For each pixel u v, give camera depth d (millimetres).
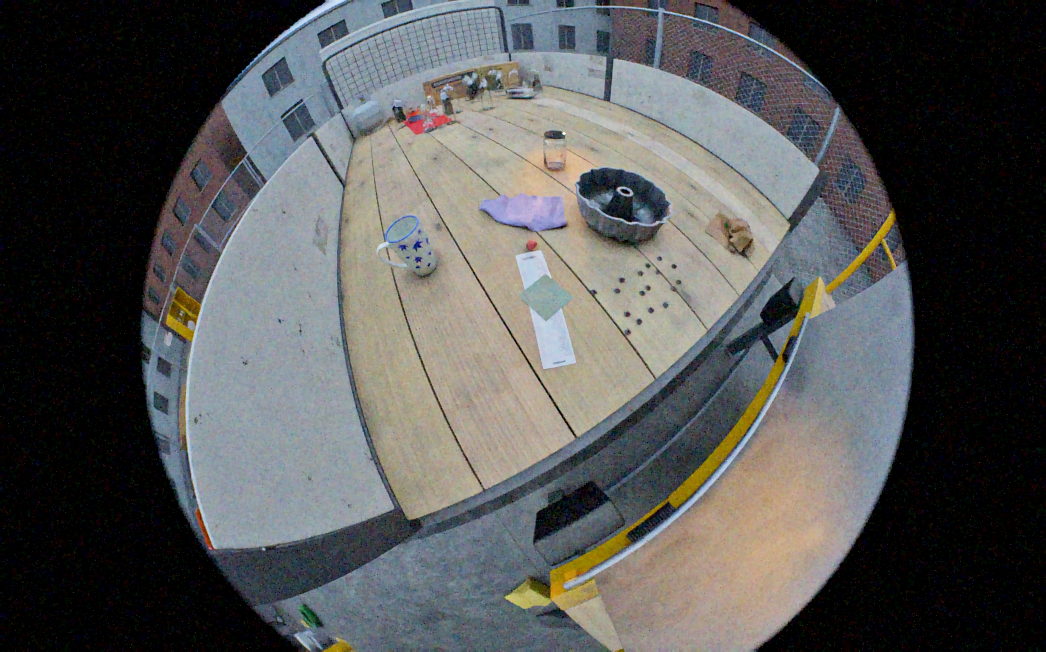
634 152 756
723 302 467
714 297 474
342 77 781
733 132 599
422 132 1049
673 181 667
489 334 478
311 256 460
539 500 1064
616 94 1047
